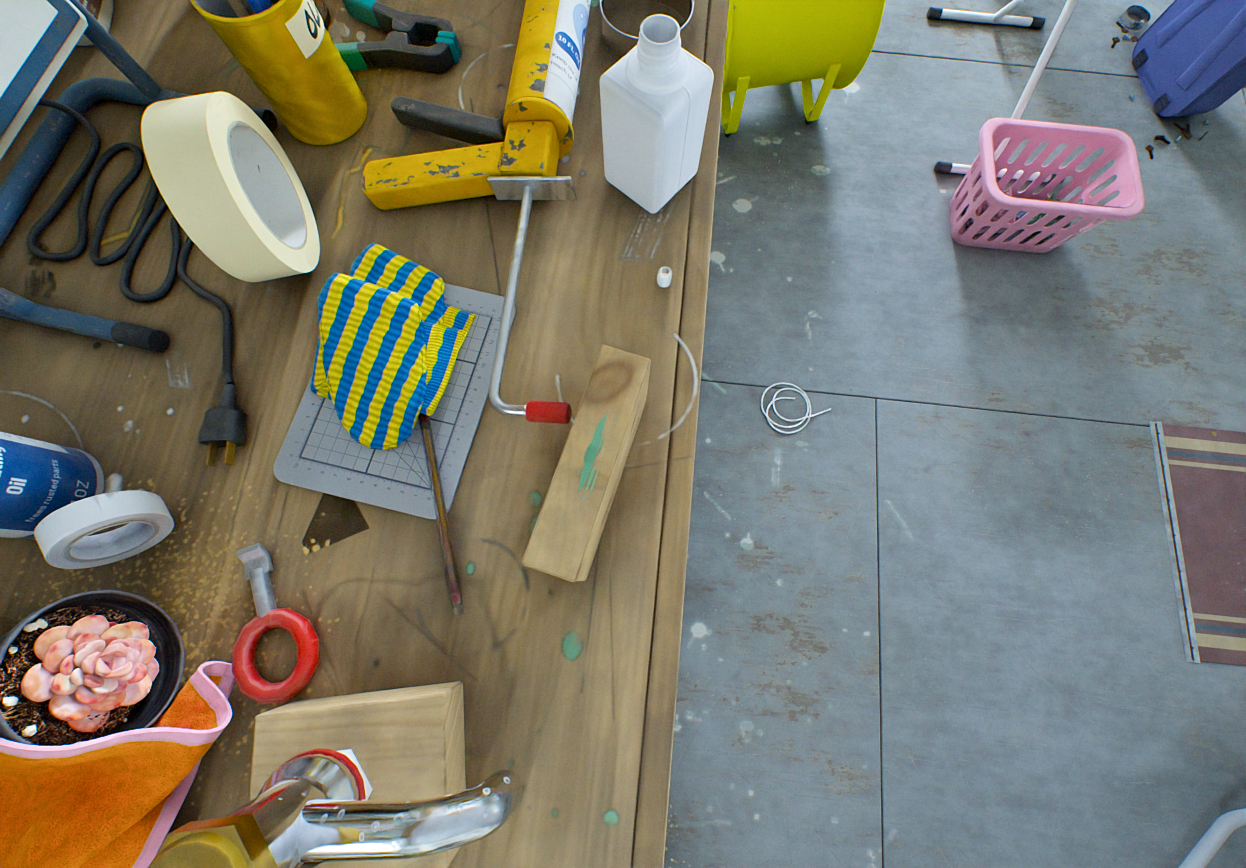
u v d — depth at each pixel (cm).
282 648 33.0
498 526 35.2
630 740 32.0
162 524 33.2
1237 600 122.6
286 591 33.9
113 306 38.8
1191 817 111.3
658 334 39.0
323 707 29.1
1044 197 147.7
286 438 36.2
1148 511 128.0
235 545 34.6
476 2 47.0
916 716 115.4
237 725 31.9
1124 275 144.8
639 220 41.5
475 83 44.7
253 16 33.2
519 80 38.0
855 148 154.1
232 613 33.5
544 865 30.3
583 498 28.2
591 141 43.3
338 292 35.6
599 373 30.1
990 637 119.9
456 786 29.6
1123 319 141.3
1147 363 138.2
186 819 30.6
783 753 113.1
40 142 40.7
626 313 39.4
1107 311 141.9
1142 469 130.7
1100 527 126.8
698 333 39.1
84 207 40.4
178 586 33.9
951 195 150.5
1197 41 146.2
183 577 34.0
